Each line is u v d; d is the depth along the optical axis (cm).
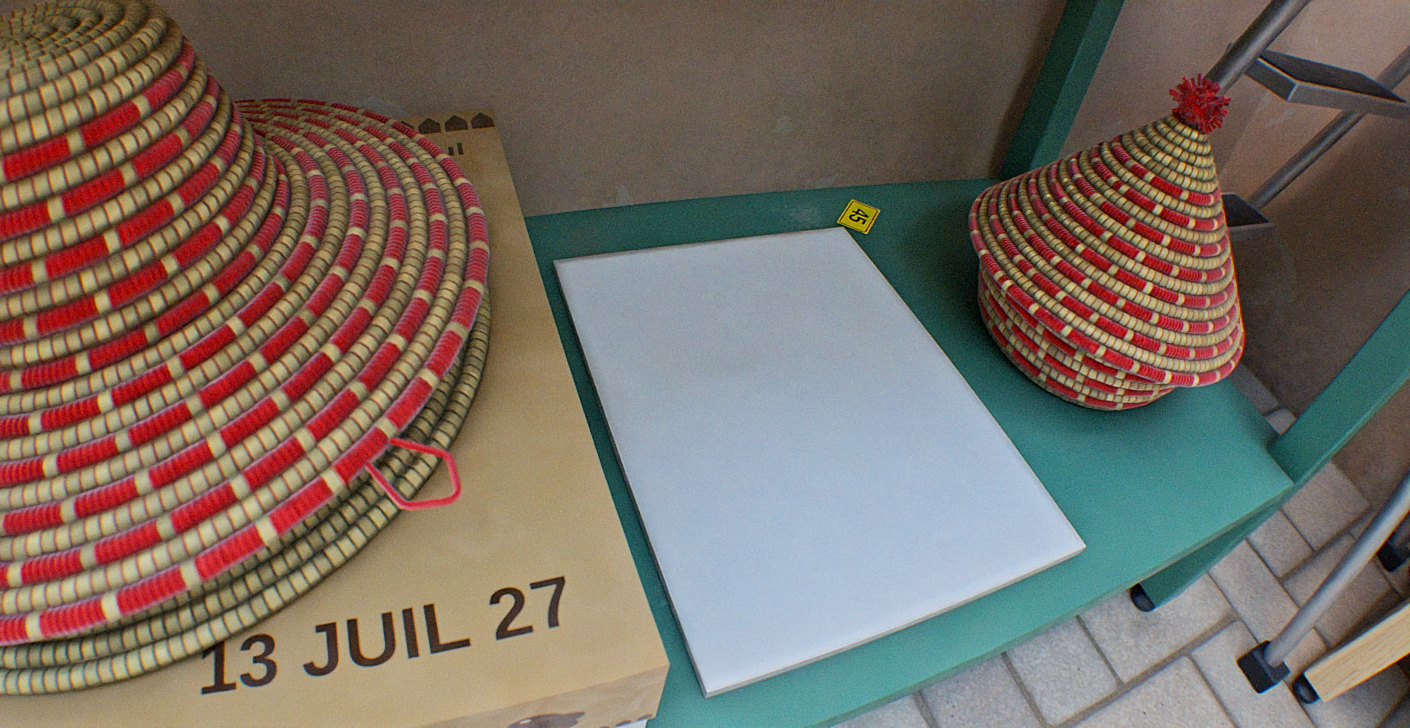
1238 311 45.1
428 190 32.3
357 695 20.5
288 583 21.8
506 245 37.8
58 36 18.9
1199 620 64.0
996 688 58.0
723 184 67.8
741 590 36.4
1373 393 40.3
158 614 19.9
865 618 35.8
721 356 48.7
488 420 29.3
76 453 18.5
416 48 48.7
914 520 40.7
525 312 34.2
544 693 21.5
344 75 48.0
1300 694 57.1
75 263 18.9
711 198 64.7
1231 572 68.9
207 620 20.3
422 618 22.8
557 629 23.2
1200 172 41.0
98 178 19.0
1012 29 64.9
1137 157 42.8
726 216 62.8
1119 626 63.3
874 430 45.4
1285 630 55.6
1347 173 77.0
